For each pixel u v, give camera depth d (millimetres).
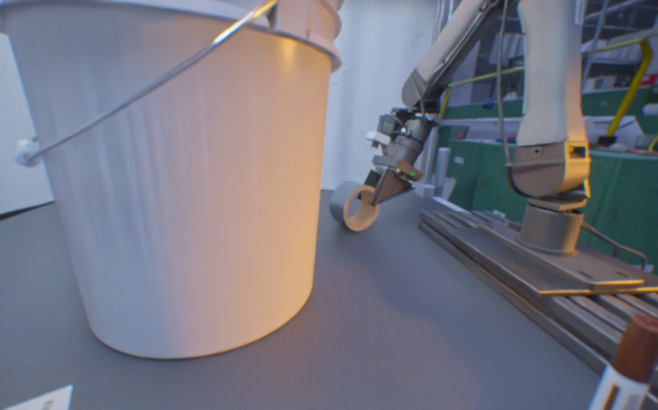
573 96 355
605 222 1502
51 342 264
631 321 145
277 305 281
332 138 875
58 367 239
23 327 281
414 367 255
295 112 236
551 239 366
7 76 575
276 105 220
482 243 421
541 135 362
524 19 372
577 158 363
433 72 514
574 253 366
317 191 309
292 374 242
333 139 876
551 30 348
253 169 222
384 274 412
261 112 213
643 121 1974
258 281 256
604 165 1477
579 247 422
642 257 394
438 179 1687
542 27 356
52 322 289
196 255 223
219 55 187
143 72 177
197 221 214
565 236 361
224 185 214
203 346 250
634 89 1993
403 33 818
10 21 188
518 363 265
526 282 317
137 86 179
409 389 233
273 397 221
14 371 233
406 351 273
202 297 235
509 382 244
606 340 250
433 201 831
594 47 1522
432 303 349
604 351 257
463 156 2553
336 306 335
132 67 176
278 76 214
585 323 267
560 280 325
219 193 214
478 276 418
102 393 218
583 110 2442
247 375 239
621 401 149
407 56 836
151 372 238
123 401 213
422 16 817
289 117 232
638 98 2051
